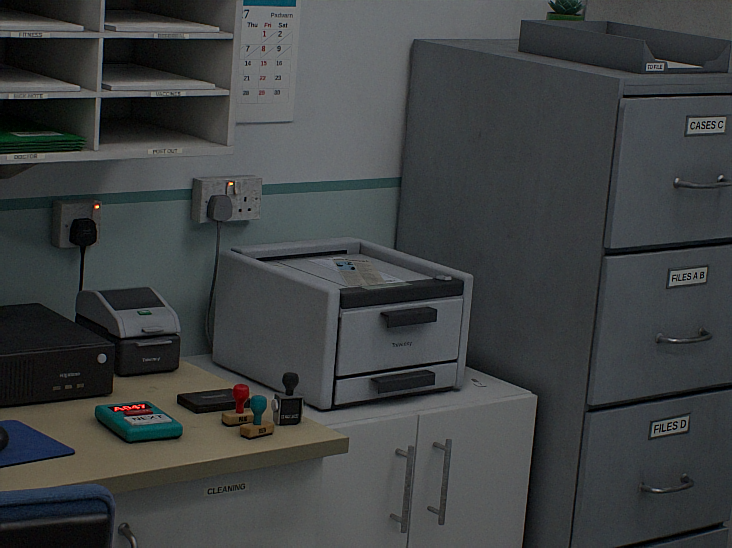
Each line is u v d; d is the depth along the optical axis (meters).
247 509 3.036
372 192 3.919
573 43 3.662
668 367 3.666
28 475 2.750
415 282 3.484
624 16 4.085
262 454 2.950
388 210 3.959
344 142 3.841
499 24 4.043
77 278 3.505
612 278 3.504
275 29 3.660
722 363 3.771
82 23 3.081
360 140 3.867
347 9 3.770
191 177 3.618
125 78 3.198
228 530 3.020
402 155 3.950
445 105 3.813
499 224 3.711
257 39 3.638
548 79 3.572
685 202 3.589
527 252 3.654
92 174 3.475
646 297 3.578
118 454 2.877
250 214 3.684
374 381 3.420
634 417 3.635
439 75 3.820
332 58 3.773
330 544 3.361
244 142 3.680
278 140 3.732
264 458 2.954
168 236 3.615
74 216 3.428
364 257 3.735
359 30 3.801
